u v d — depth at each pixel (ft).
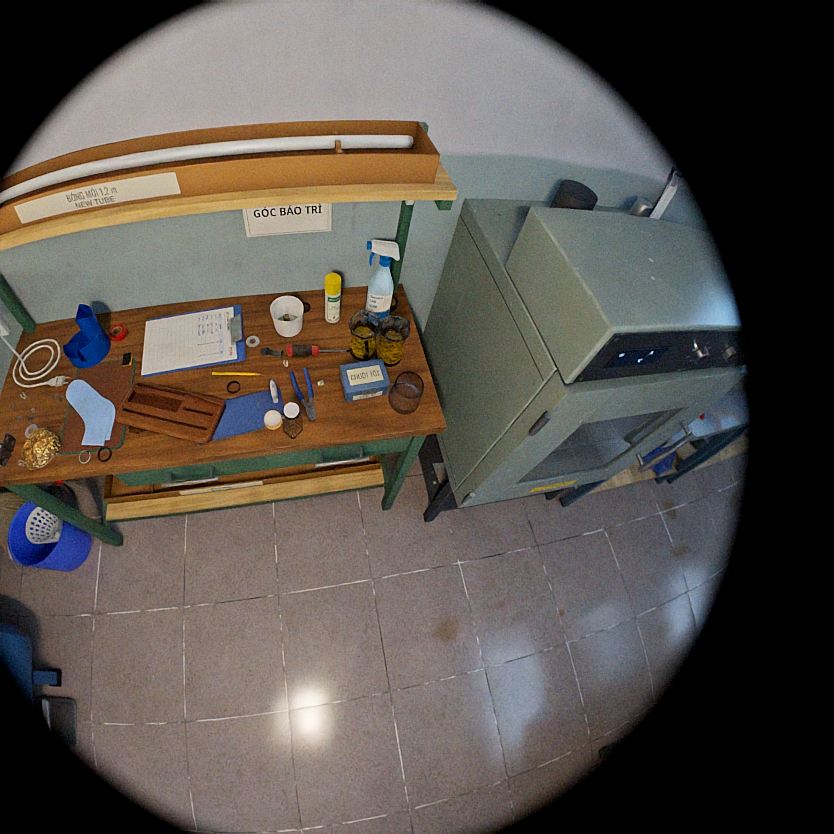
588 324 2.043
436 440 5.778
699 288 2.163
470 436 3.802
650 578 5.300
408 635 4.879
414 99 2.654
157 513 4.921
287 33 2.158
